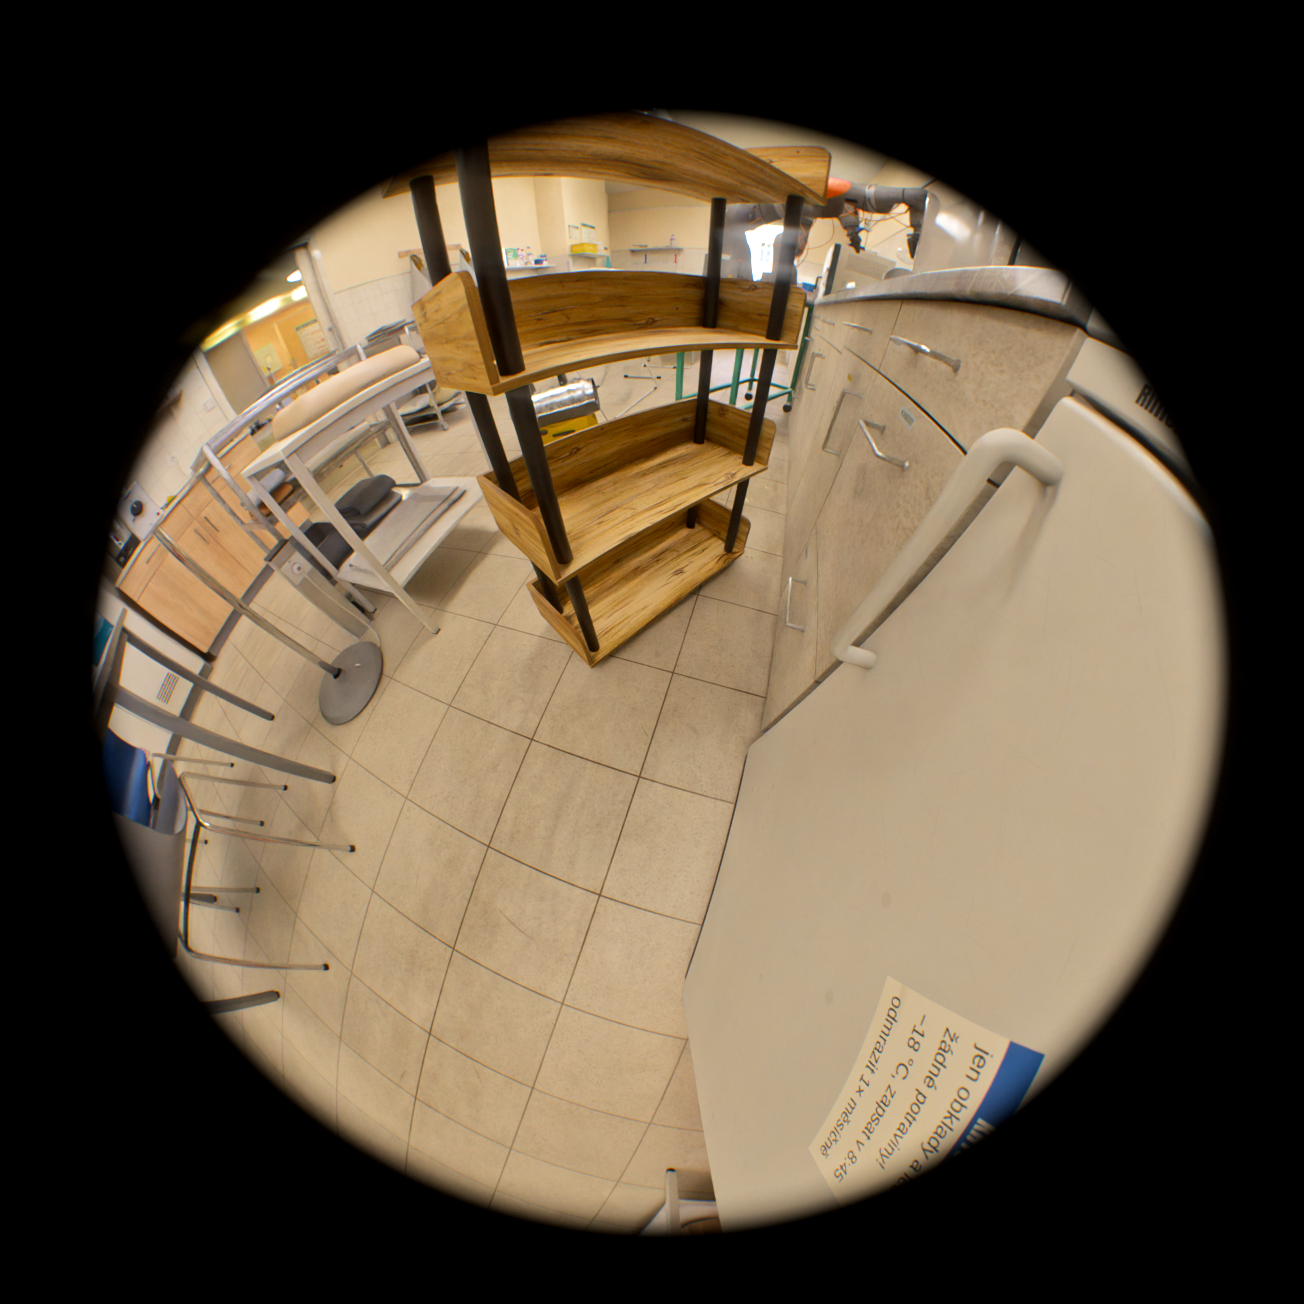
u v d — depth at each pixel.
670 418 0.688
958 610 0.146
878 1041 0.077
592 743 0.774
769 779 0.451
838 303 0.537
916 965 0.090
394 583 0.703
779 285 0.326
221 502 0.422
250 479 0.368
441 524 0.848
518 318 0.306
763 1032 0.166
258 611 1.033
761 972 0.227
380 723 0.776
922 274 0.123
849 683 0.283
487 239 0.110
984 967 0.057
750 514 1.212
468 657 0.885
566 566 0.538
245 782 0.476
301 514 1.230
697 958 0.439
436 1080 0.310
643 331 0.423
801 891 0.235
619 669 0.870
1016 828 0.076
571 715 0.807
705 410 0.687
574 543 0.567
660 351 0.314
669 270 3.008
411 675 0.854
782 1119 0.080
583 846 0.659
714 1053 0.208
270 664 0.868
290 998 0.303
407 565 0.763
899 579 0.162
